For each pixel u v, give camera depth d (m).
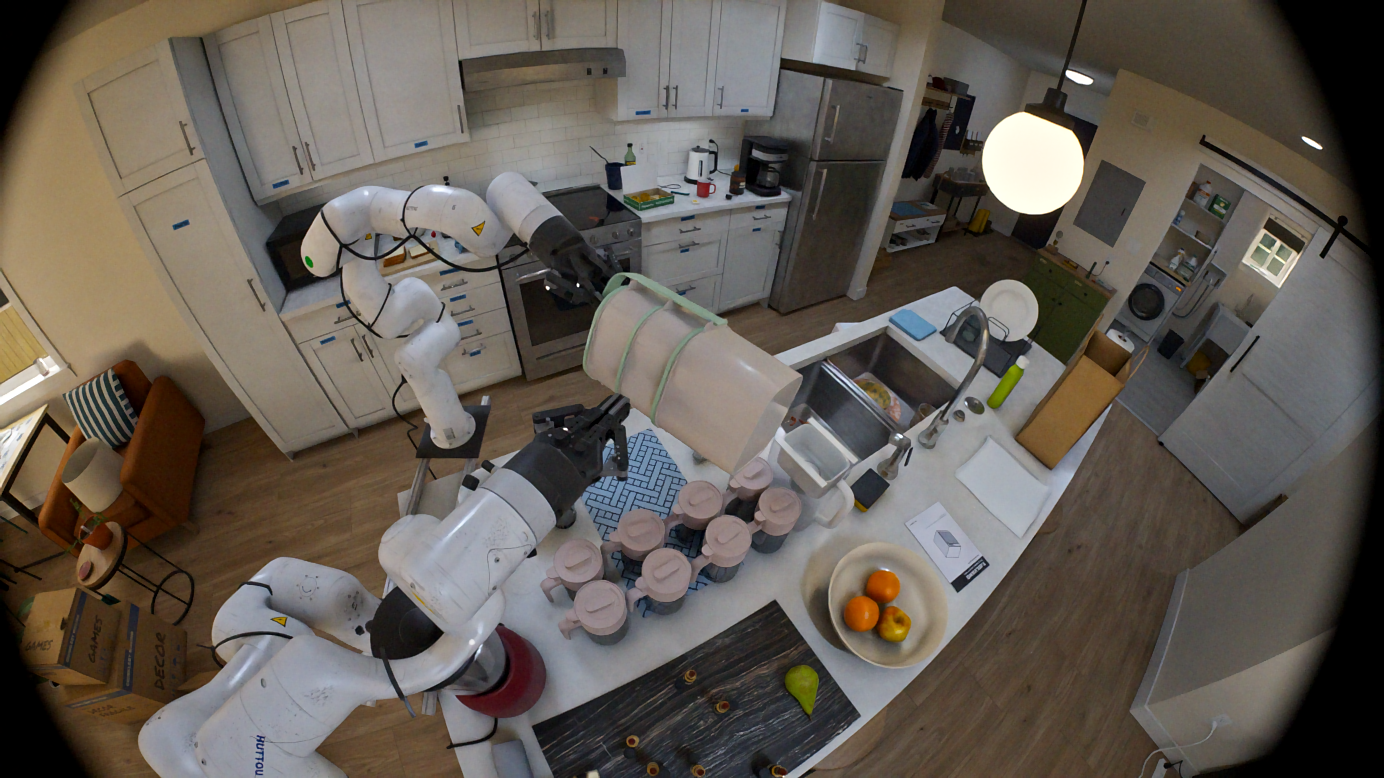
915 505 0.970
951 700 1.262
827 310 3.248
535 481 0.357
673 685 0.671
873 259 3.180
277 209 1.588
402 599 0.431
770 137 2.463
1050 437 1.025
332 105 1.309
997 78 3.694
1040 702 1.180
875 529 0.923
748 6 1.894
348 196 0.585
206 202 1.039
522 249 1.913
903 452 0.971
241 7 0.965
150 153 0.799
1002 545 0.872
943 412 1.040
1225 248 2.452
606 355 0.553
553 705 0.629
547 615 0.757
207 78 0.904
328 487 1.844
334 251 0.603
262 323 1.442
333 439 2.074
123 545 0.921
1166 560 1.558
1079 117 3.625
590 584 0.679
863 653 0.689
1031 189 0.518
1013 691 1.242
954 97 3.573
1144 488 1.968
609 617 0.638
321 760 0.223
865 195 2.723
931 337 1.513
